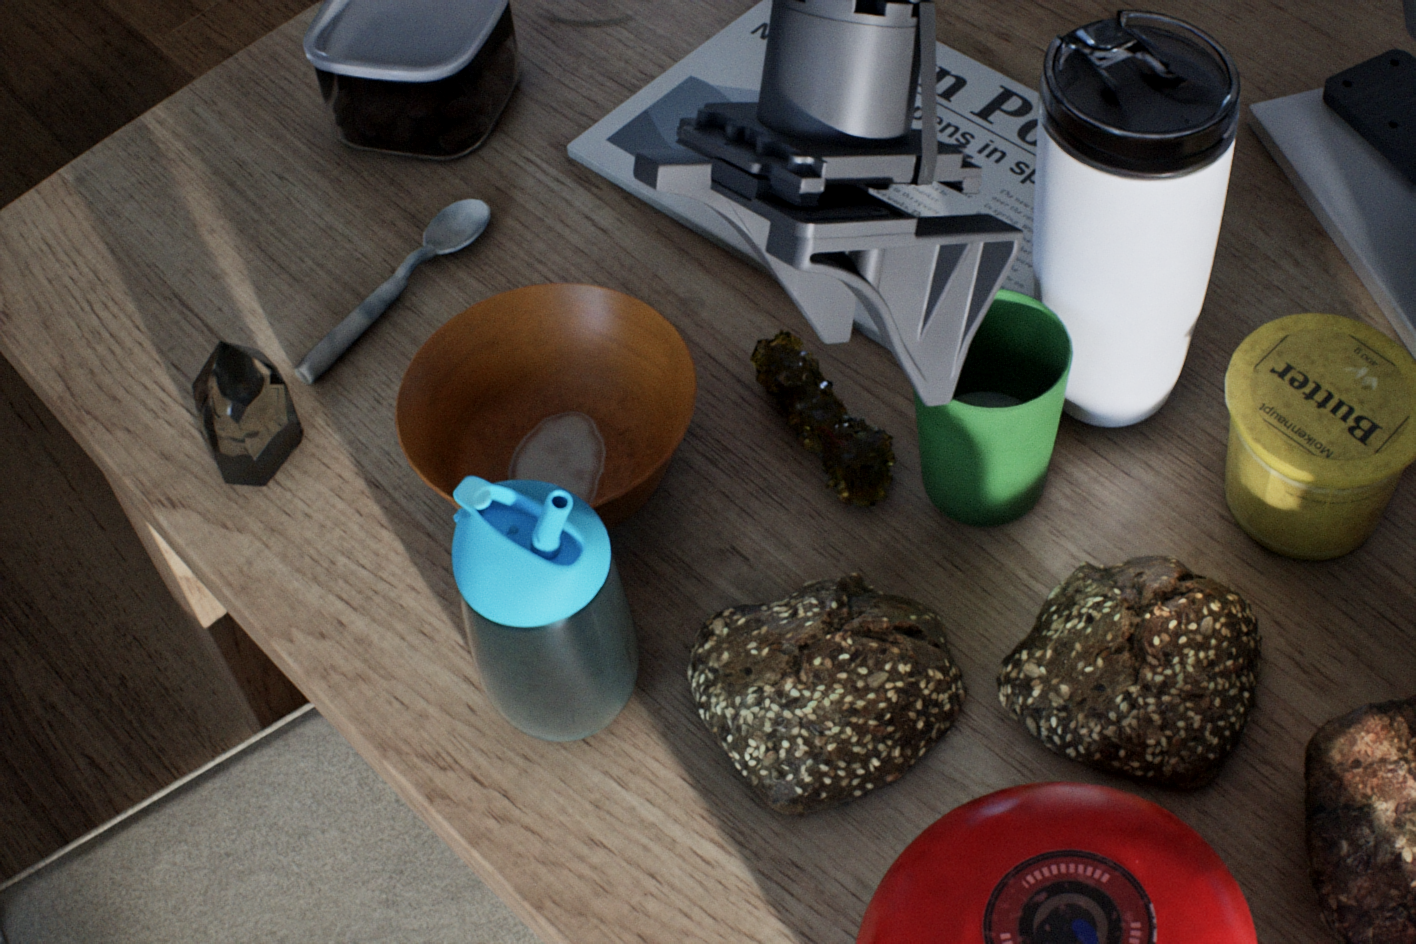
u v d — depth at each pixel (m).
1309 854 0.727
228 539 0.898
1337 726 0.737
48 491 1.899
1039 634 0.814
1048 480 0.886
